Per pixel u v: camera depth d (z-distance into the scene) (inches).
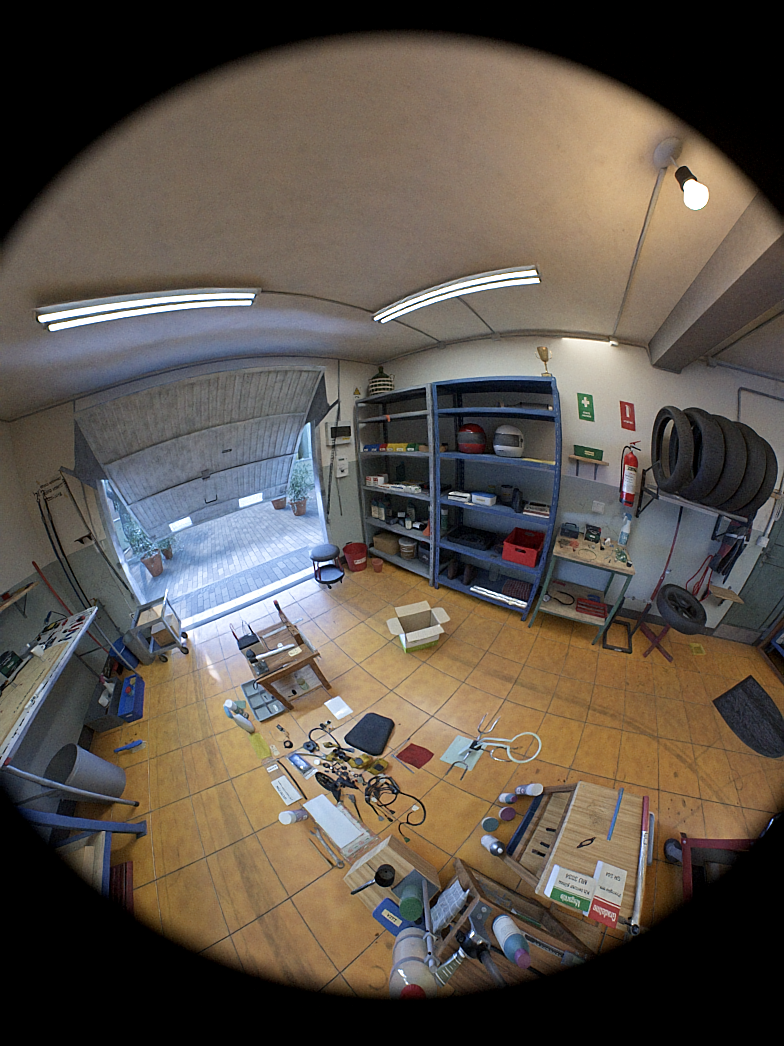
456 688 42.47
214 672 35.44
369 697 41.22
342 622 69.13
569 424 50.32
